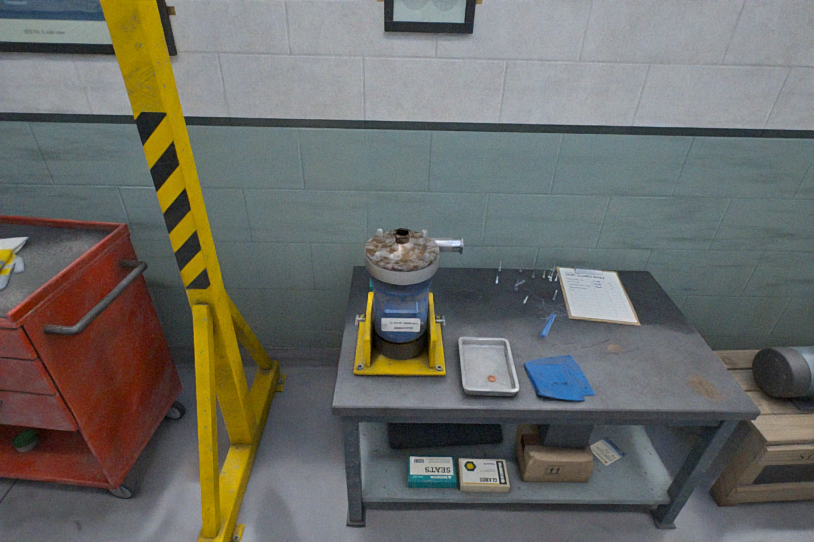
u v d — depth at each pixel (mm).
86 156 1607
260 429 1820
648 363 1372
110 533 1527
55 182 1660
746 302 1975
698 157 1618
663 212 1736
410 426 1700
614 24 1387
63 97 1497
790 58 1441
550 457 1508
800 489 1576
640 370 1347
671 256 1844
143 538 1517
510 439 1702
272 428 1884
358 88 1485
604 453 1661
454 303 1593
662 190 1686
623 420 1292
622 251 1830
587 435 1498
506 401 1239
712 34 1403
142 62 988
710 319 2026
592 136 1575
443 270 1763
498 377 1304
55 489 1648
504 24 1386
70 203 1706
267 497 1642
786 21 1384
